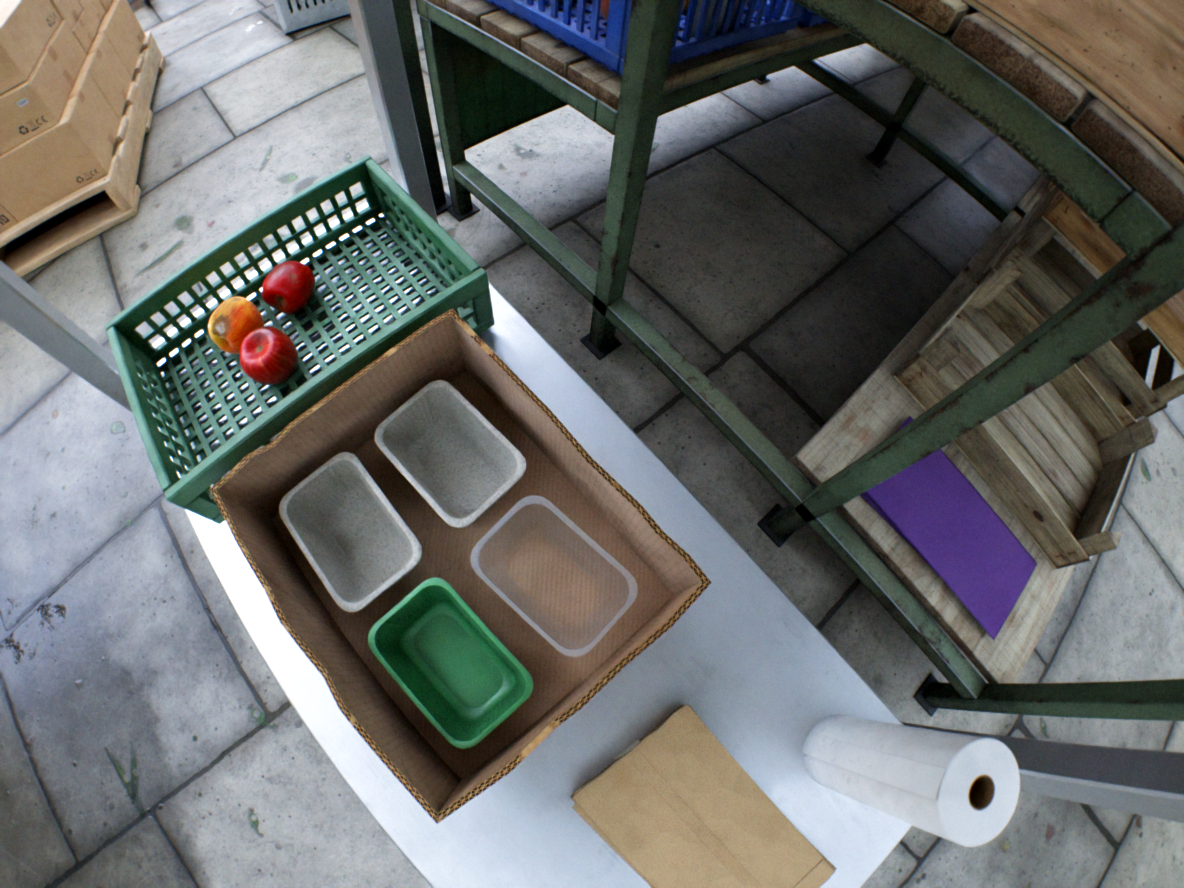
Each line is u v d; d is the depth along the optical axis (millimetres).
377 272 645
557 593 516
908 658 702
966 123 1317
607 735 472
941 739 312
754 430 685
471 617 452
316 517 516
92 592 641
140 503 705
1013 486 618
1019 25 190
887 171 1141
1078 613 738
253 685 626
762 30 500
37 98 625
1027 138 215
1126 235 198
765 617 525
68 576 643
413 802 431
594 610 512
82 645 607
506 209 806
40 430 732
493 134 872
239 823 547
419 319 512
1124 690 357
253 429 449
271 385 574
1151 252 190
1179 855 547
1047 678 691
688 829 420
